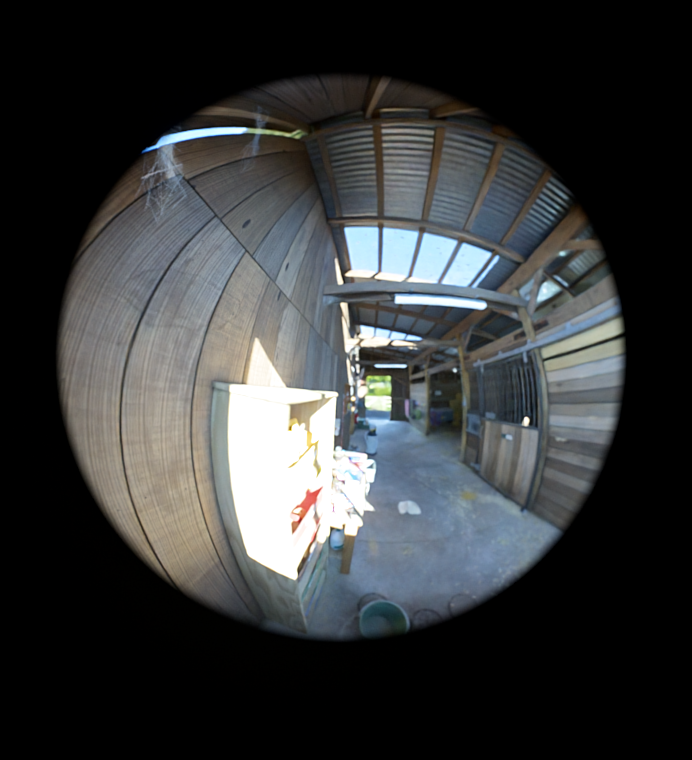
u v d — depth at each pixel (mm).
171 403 202
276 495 222
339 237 1884
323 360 1541
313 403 748
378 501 1405
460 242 1177
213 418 317
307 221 925
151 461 104
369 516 1119
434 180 616
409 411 5910
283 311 774
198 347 297
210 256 280
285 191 534
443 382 6609
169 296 188
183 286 222
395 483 1818
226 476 257
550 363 578
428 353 4654
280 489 226
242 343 484
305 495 550
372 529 897
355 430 5428
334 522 614
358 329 5649
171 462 154
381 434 4840
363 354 8164
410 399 6635
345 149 542
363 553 580
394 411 7024
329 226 1613
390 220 1228
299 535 266
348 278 2904
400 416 6876
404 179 753
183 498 136
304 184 722
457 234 1011
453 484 1400
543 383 648
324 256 1474
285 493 226
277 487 228
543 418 564
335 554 486
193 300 263
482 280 1541
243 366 490
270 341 666
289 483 292
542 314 1107
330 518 582
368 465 1552
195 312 276
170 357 210
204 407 305
